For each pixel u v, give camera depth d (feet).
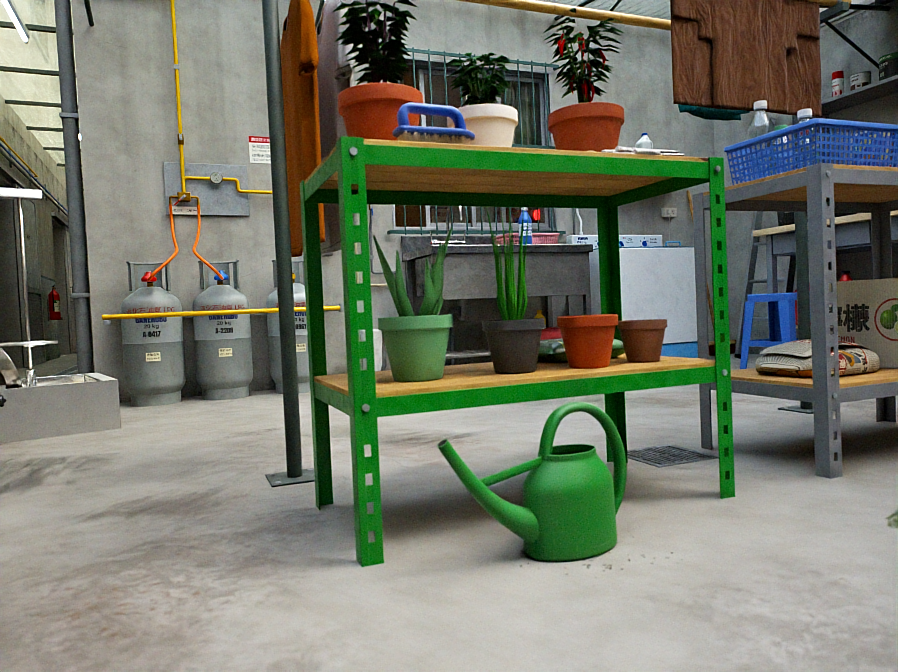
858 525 4.153
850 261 14.387
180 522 4.833
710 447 6.374
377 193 5.231
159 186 12.714
